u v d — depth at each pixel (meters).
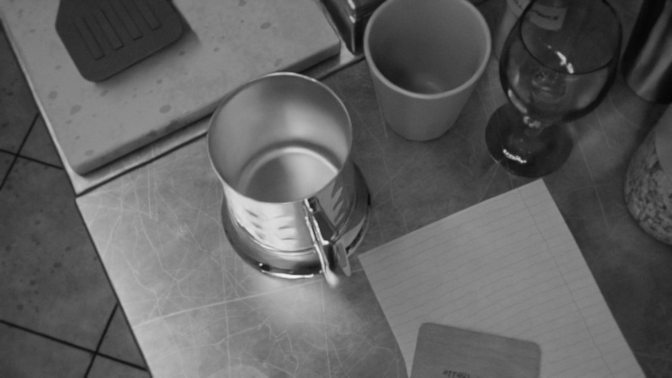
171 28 0.670
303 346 0.595
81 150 0.656
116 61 0.659
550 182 0.636
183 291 0.612
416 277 0.611
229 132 0.555
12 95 1.703
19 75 1.719
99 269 1.563
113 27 0.678
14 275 1.564
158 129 0.665
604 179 0.635
